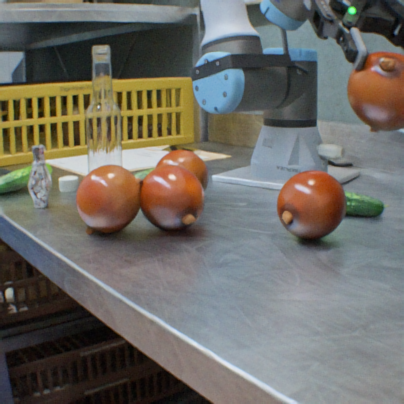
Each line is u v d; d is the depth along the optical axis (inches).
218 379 13.71
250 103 30.62
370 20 19.32
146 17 48.53
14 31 62.36
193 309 16.59
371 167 38.85
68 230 25.01
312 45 42.48
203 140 54.54
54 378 54.96
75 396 52.99
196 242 23.07
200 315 16.17
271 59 30.47
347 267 19.70
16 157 45.36
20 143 58.10
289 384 12.29
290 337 14.61
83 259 21.13
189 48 55.78
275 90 31.22
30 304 48.57
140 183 24.17
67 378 54.99
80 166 40.67
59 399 51.93
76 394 53.02
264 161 34.12
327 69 41.68
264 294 17.58
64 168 40.26
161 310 16.55
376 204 25.83
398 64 17.30
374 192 31.58
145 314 16.43
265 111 34.44
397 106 17.43
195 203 23.73
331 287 17.93
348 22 18.37
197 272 19.66
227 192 32.15
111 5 47.22
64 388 52.09
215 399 13.97
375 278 18.52
